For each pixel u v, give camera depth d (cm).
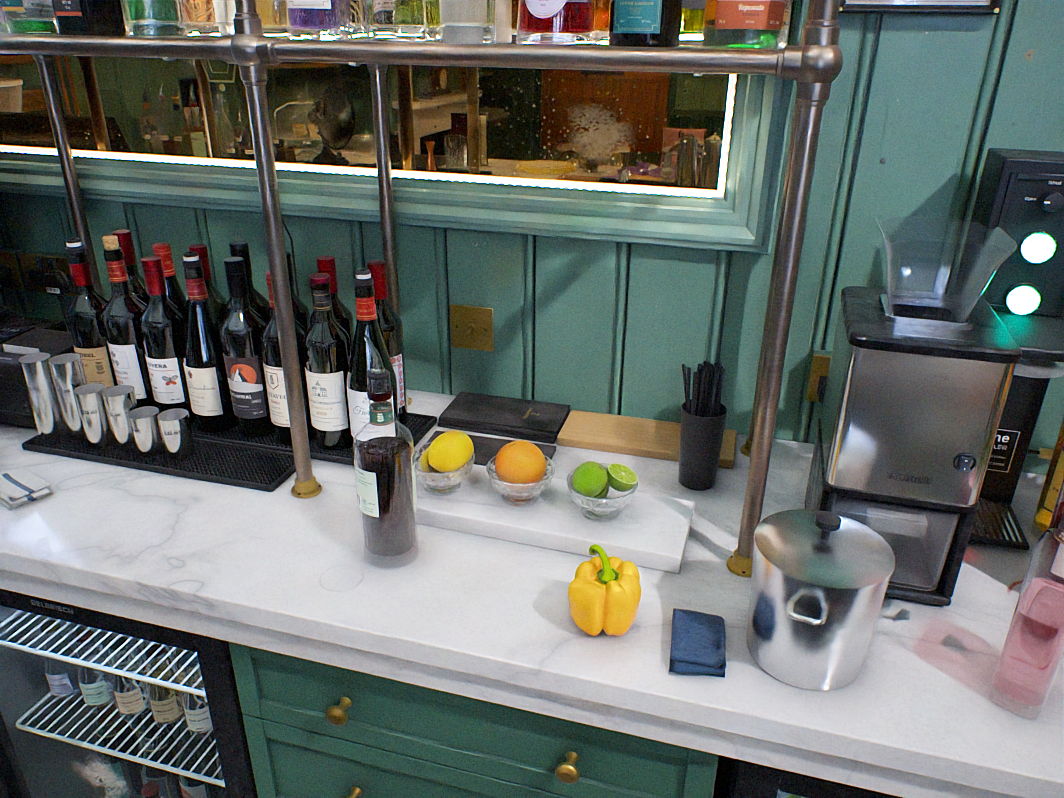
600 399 154.5
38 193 167.9
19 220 175.9
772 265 135.4
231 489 129.0
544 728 102.9
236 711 118.8
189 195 156.9
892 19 116.7
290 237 157.5
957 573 102.2
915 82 119.0
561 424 148.6
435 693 104.9
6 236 178.9
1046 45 112.9
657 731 94.5
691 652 94.5
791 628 88.5
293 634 103.5
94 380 147.1
